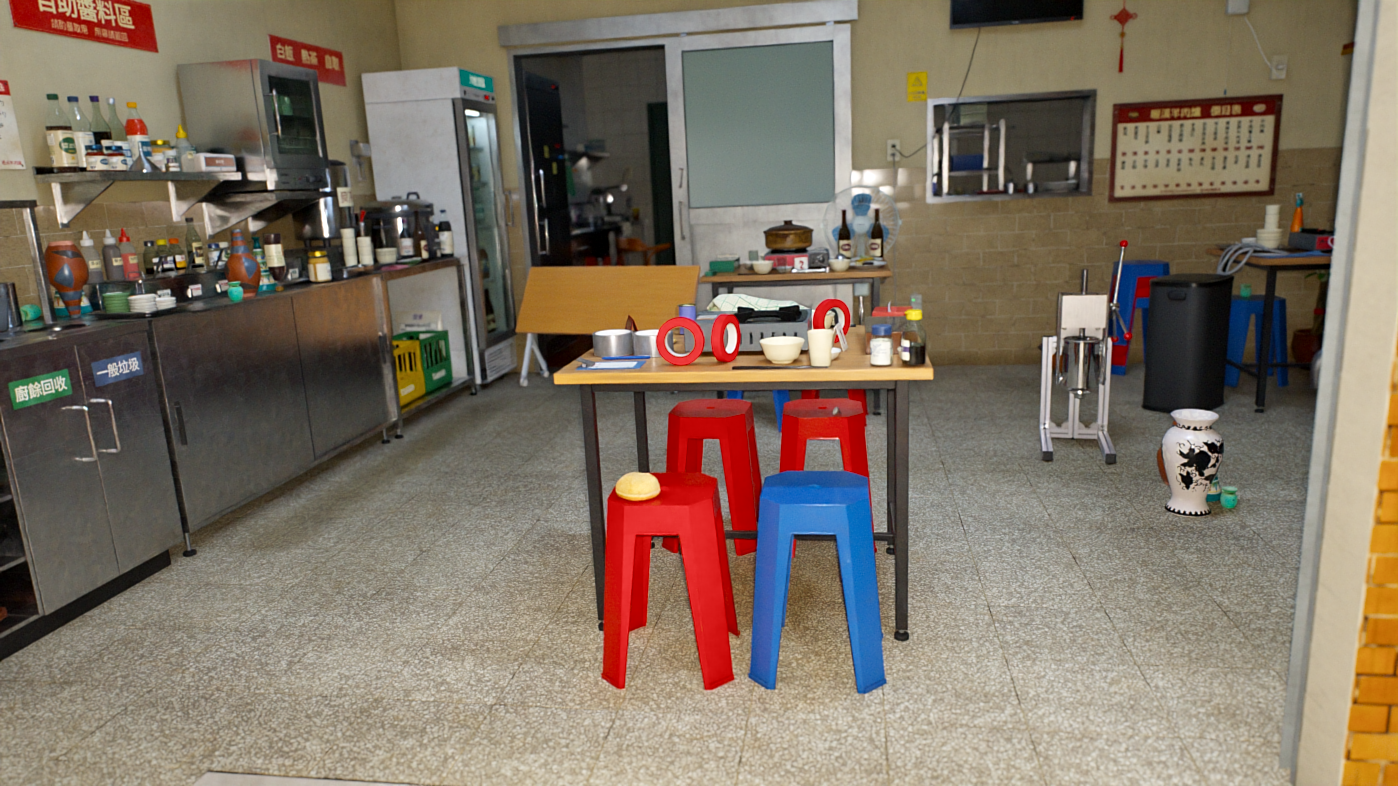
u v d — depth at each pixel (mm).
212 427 3323
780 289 5890
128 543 2946
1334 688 1635
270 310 3660
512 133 5969
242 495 3482
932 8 5405
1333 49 5129
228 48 4317
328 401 4091
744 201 5797
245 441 3502
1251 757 1891
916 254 5739
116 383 2904
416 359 5123
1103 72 5339
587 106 10146
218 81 3926
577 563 3040
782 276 4609
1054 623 2486
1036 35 5350
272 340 3671
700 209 5838
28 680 2448
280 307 3725
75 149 3309
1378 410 1490
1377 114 1485
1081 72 5357
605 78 10046
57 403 2688
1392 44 1442
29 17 3264
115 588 2956
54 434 2677
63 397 2708
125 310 3120
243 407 3493
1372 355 1506
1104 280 5599
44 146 3326
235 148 3983
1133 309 5286
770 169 5727
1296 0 5103
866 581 2180
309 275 4111
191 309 3269
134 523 2971
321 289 4046
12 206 2896
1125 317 5300
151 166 3511
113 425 2838
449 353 5468
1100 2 5259
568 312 5774
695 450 3307
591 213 9561
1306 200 5322
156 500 3066
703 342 2382
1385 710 1580
